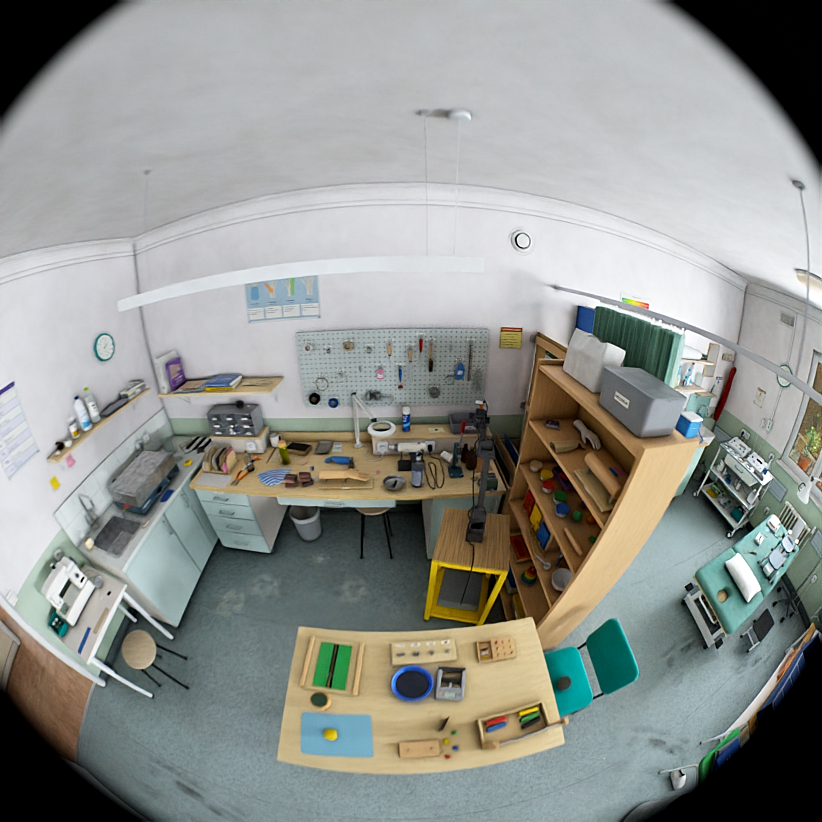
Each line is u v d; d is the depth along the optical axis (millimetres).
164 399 2417
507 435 2596
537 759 739
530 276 2006
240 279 902
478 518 1577
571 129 638
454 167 1304
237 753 755
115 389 1780
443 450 2390
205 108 461
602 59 224
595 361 1168
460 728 726
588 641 1095
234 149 820
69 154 271
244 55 288
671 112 274
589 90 374
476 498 2021
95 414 1460
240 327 2156
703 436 2496
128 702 737
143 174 713
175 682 1101
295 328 2176
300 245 1910
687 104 196
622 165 776
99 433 1581
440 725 750
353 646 1121
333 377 2328
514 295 2073
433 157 1170
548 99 494
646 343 1134
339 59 390
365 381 2369
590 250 1882
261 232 1849
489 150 1009
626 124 462
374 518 2877
